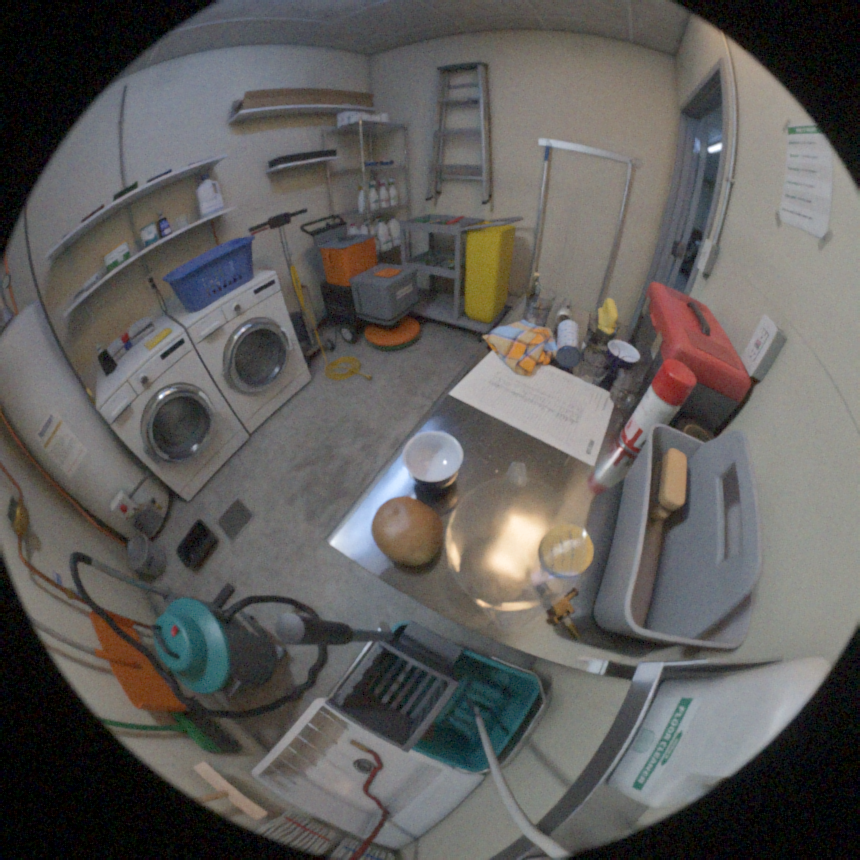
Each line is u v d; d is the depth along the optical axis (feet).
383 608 3.199
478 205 6.595
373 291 5.874
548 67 2.930
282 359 5.192
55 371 1.215
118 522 2.454
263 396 5.187
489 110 4.324
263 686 2.085
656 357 1.580
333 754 1.471
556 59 2.652
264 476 4.547
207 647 1.440
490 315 6.759
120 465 2.625
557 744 0.966
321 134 4.784
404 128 5.462
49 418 1.096
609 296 6.510
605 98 3.002
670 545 0.970
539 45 2.452
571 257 6.386
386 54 3.629
